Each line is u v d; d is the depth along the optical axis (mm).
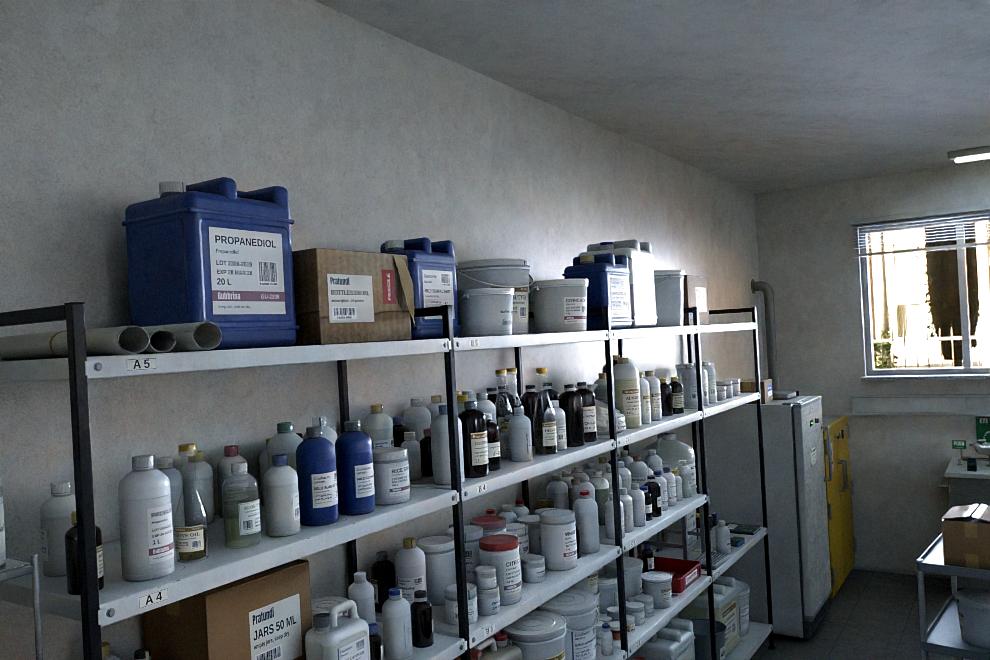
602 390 3639
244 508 1700
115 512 1865
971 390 5823
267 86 2308
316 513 1866
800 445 4869
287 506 1784
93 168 1859
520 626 2727
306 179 2419
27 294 1722
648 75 3387
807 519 4867
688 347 5060
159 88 2013
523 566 2698
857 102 3987
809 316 6421
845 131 4592
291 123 2379
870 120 4366
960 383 5860
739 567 5093
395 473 2073
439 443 2306
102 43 1891
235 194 1781
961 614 3561
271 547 1694
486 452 2421
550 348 3628
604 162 4202
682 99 3771
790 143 4827
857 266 6217
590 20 2755
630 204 4463
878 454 6172
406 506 2044
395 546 2577
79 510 1345
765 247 6594
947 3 2772
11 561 1287
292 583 1940
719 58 3218
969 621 3520
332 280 1977
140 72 1971
